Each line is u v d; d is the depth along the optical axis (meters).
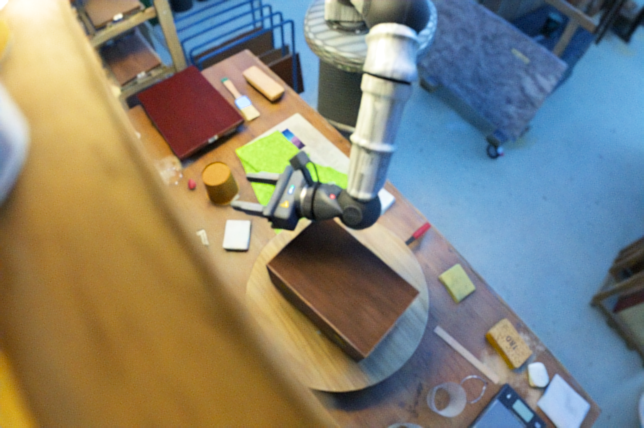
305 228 0.692
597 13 2.316
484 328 0.791
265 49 1.996
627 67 2.836
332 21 0.838
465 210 1.940
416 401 0.712
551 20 1.890
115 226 0.135
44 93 0.174
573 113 2.399
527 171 2.095
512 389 0.702
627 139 2.318
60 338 0.112
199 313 0.121
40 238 0.131
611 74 2.731
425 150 2.130
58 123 0.162
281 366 0.106
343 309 0.620
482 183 2.033
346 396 0.716
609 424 1.369
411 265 0.790
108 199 0.141
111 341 0.114
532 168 2.109
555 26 1.902
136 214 0.138
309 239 0.681
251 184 0.959
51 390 0.103
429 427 0.685
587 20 1.312
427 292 0.761
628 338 1.529
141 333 0.116
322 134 1.049
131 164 0.150
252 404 0.107
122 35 1.347
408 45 0.456
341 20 0.853
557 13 2.201
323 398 0.713
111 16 0.984
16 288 0.120
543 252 1.829
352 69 0.826
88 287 0.122
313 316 0.665
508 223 1.910
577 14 1.335
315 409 0.100
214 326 0.119
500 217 1.927
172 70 1.295
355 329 0.603
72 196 0.141
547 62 1.567
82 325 0.115
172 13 2.737
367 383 0.668
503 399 0.692
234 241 0.857
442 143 2.164
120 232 0.134
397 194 0.963
